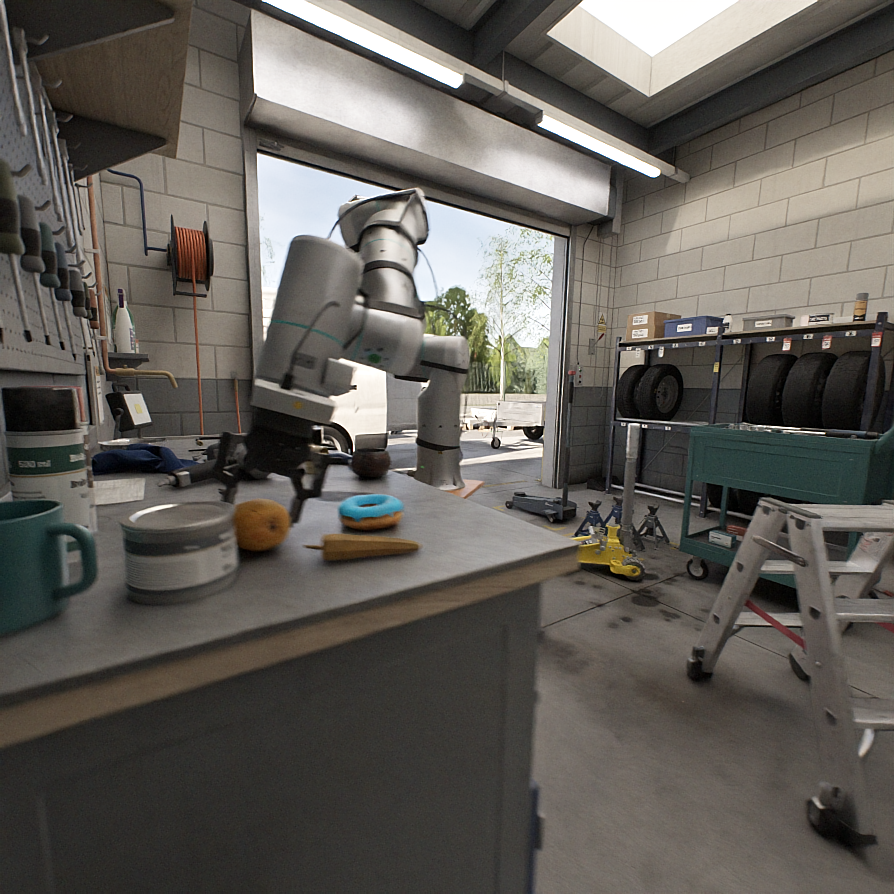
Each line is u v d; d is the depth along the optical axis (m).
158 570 0.413
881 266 3.257
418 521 0.688
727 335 3.691
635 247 4.876
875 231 3.271
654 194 4.660
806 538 1.237
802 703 1.602
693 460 2.563
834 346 3.508
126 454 0.998
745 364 3.988
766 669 1.795
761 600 2.386
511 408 8.433
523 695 0.627
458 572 0.502
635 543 3.109
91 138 1.237
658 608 2.279
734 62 3.309
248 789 0.430
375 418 5.495
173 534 0.411
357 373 5.307
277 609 0.413
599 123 3.829
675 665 1.810
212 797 0.413
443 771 0.565
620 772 1.301
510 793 0.639
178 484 0.862
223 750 0.413
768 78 3.382
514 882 0.670
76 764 0.350
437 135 3.207
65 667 0.325
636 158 3.875
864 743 1.140
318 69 2.726
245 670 0.384
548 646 1.928
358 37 2.522
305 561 0.526
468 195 3.867
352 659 0.472
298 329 0.543
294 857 0.467
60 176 0.894
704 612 2.246
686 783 1.268
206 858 0.417
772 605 2.332
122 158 1.278
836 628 1.162
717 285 4.200
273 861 0.454
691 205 4.353
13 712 0.303
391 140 3.029
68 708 0.319
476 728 0.588
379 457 0.977
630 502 2.652
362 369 5.348
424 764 0.547
